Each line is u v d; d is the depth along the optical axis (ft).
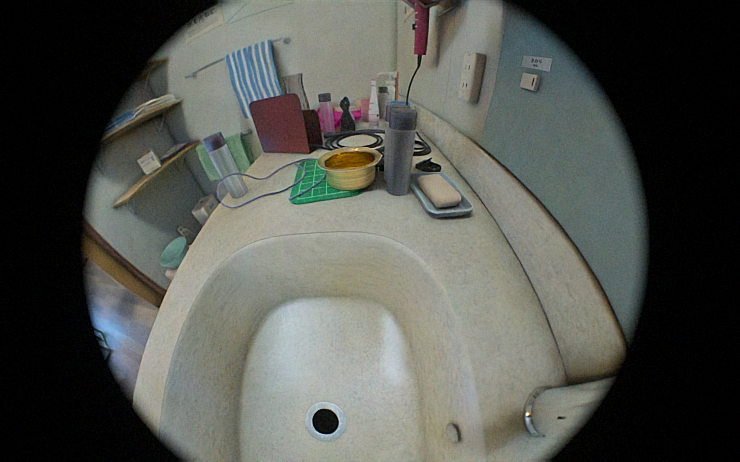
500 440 0.268
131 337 2.260
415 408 0.636
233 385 0.628
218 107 2.672
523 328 0.473
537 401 0.290
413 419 0.606
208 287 0.633
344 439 0.579
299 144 1.349
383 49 2.257
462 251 0.702
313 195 0.972
